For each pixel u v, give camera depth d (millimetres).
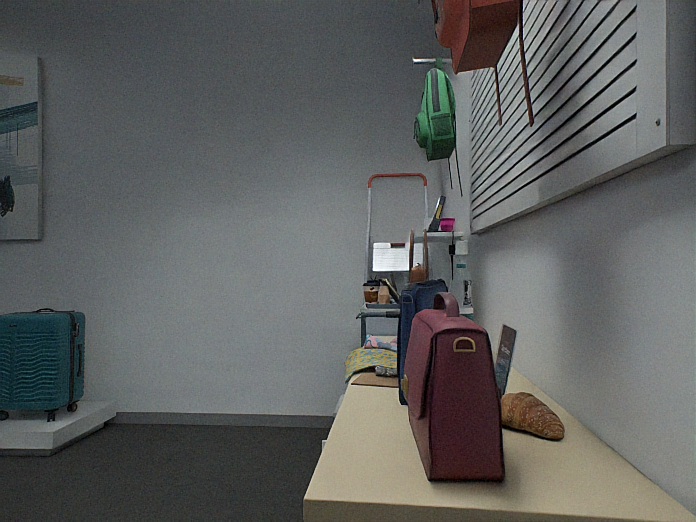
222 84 3346
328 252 3232
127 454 2785
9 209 3447
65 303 3429
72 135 3458
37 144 3437
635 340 646
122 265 3391
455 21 854
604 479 597
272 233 3278
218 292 3309
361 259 3206
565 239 897
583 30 739
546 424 733
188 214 3348
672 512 522
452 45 937
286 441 2948
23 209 3435
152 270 3366
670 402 570
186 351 3322
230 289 3300
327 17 3277
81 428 2975
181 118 3372
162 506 2173
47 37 3497
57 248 3447
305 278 3245
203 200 3339
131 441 2992
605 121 661
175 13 3397
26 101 3454
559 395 941
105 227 3412
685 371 540
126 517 2087
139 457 2737
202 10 3376
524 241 1174
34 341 2921
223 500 2216
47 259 3453
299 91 3284
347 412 865
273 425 3229
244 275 3292
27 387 2917
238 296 3293
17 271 3475
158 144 3386
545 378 1026
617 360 698
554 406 904
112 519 2074
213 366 3298
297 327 3241
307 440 2962
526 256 1157
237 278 3297
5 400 2927
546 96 910
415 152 3186
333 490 564
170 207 3364
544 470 620
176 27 3394
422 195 3173
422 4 3208
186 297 3333
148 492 2310
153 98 3399
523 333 1192
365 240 3207
